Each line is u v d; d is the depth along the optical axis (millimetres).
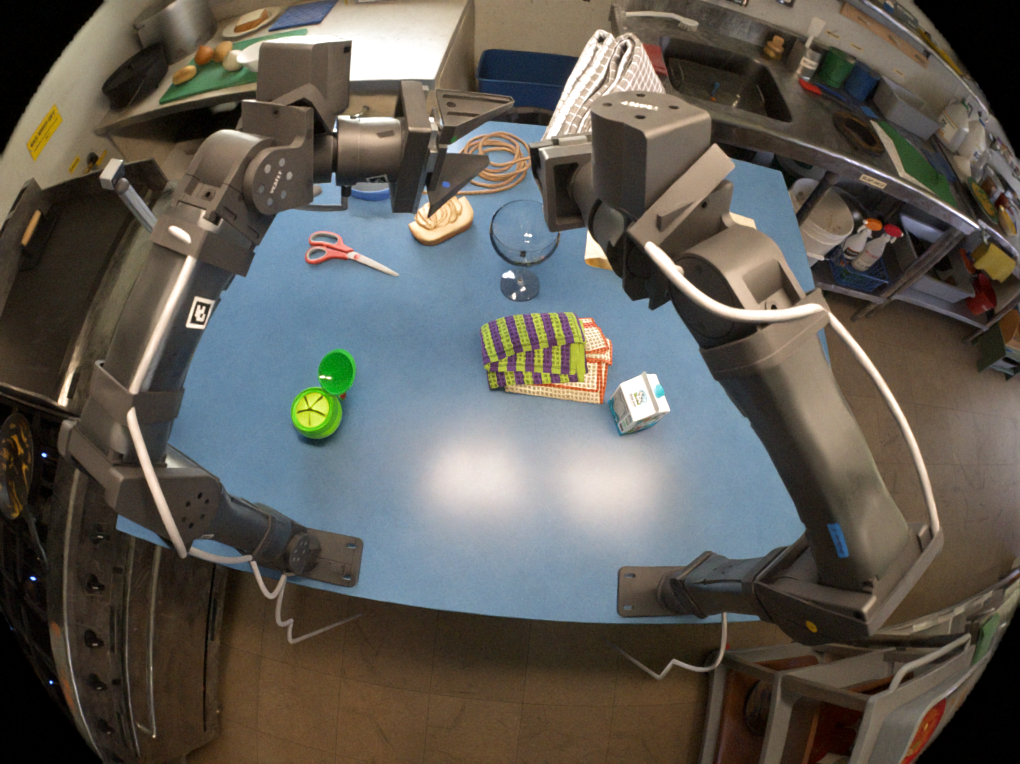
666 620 623
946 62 738
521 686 1321
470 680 1323
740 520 680
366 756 1200
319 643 1339
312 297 799
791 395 230
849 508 222
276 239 846
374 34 1116
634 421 649
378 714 1263
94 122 1024
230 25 1181
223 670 1267
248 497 667
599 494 692
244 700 1234
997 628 540
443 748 1230
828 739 793
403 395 738
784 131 1021
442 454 706
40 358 705
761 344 228
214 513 330
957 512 1527
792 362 231
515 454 710
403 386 744
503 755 1228
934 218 1778
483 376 754
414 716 1268
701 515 682
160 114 1047
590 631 1392
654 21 1242
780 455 252
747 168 971
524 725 1270
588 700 1305
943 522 1513
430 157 342
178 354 260
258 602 1373
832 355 1794
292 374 744
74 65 732
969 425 1695
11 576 553
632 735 1257
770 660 1188
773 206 929
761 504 689
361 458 699
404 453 704
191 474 292
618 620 624
